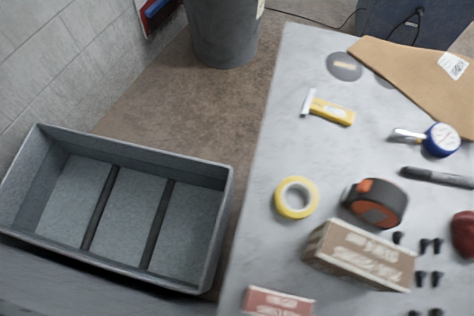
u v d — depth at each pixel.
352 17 1.854
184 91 1.563
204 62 1.631
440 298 0.344
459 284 0.351
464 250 0.359
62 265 0.862
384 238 0.379
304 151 0.431
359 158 0.428
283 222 0.387
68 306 0.417
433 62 0.488
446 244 0.374
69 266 0.895
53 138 1.115
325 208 0.396
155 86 1.575
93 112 1.406
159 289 1.050
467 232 0.355
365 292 0.349
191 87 1.574
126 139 1.436
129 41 1.393
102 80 1.356
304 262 0.365
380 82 0.489
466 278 0.355
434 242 0.372
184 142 1.435
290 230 0.383
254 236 0.379
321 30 0.540
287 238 0.378
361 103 0.470
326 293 0.349
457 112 0.463
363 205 0.352
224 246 1.233
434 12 1.368
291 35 0.532
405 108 0.469
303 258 0.350
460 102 0.470
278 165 0.421
